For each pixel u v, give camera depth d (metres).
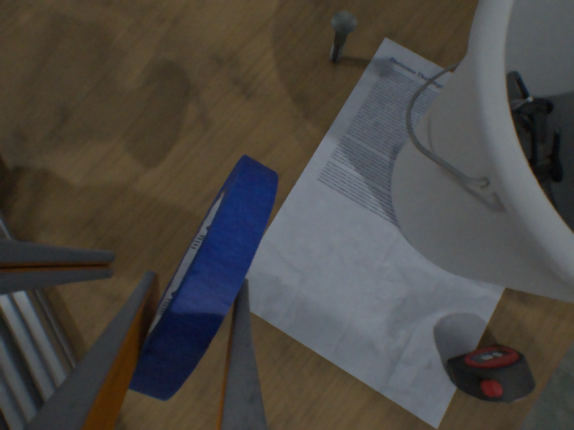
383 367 0.418
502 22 0.182
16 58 0.473
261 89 0.472
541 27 0.318
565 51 0.345
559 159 0.443
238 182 0.136
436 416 0.411
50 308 0.419
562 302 0.435
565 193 0.441
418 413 0.411
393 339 0.424
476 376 0.368
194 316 0.117
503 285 0.323
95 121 0.461
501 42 0.181
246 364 0.105
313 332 0.423
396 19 0.492
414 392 0.415
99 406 0.091
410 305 0.430
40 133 0.457
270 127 0.464
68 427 0.083
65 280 0.130
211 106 0.467
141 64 0.475
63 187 0.447
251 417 0.091
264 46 0.482
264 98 0.470
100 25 0.483
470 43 0.192
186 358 0.121
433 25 0.492
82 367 0.097
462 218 0.265
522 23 0.305
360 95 0.473
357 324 0.426
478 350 0.410
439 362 0.420
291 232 0.442
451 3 0.497
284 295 0.430
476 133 0.184
